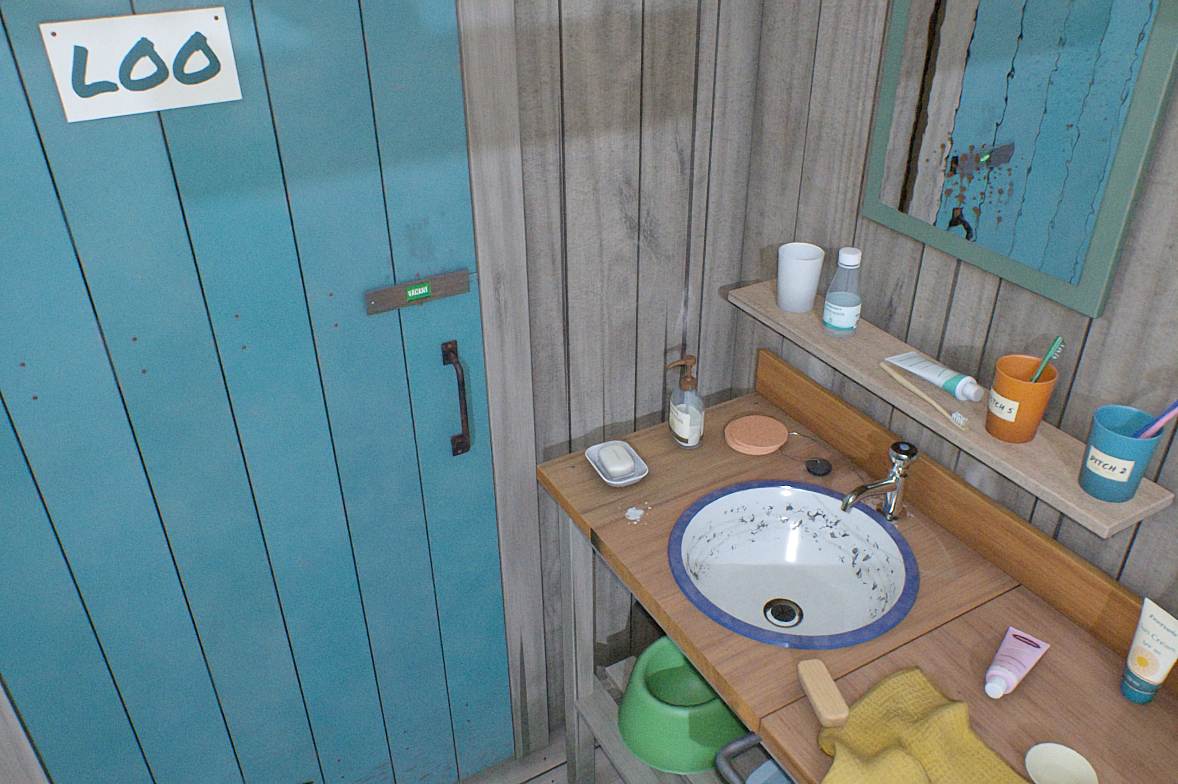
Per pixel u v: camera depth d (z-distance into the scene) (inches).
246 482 56.84
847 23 54.46
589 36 55.49
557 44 54.76
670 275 67.06
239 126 47.38
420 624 69.38
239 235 49.86
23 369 47.58
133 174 45.99
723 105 62.54
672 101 60.45
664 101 60.15
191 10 43.81
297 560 61.30
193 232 48.62
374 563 64.58
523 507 69.14
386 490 62.25
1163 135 40.58
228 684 63.16
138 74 43.93
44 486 50.84
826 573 59.85
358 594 65.16
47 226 45.15
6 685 55.15
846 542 59.61
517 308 60.80
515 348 62.18
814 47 57.35
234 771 66.96
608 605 80.49
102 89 43.48
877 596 56.14
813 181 60.53
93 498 52.52
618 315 66.34
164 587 57.34
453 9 50.03
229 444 55.13
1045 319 48.18
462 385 59.20
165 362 51.03
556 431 68.49
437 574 67.99
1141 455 42.15
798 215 62.68
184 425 53.22
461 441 63.34
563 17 54.14
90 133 44.27
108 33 42.60
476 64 52.00
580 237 61.71
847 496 55.69
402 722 73.22
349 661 67.59
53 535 52.35
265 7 45.47
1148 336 43.60
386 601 66.70
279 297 52.52
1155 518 45.77
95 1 42.00
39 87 42.43
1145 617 45.03
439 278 56.63
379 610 66.76
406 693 71.97
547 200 59.23
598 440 70.96
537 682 79.18
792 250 60.83
